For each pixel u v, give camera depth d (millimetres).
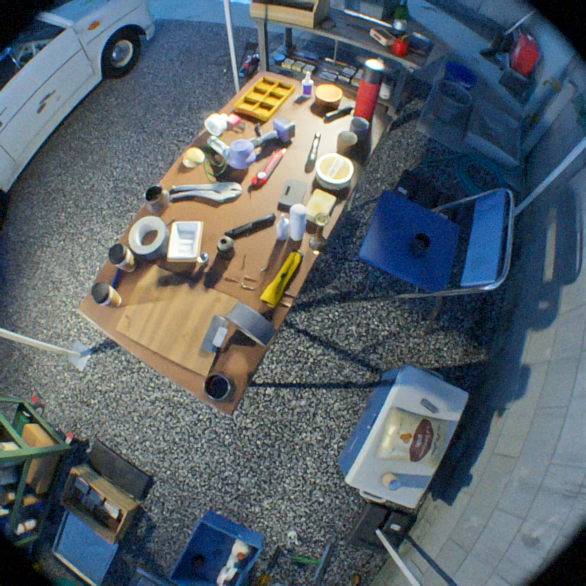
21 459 890
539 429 875
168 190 1045
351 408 1527
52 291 1669
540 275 1331
